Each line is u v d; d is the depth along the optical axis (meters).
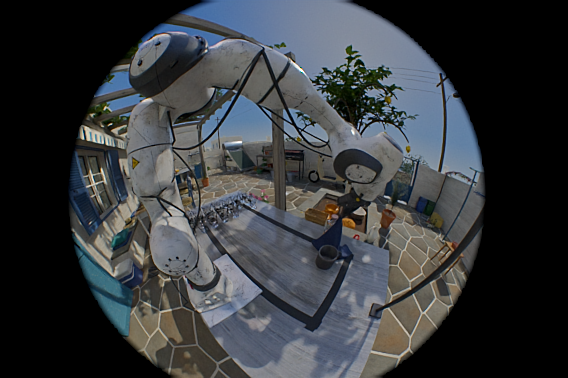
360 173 0.185
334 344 0.107
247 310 0.264
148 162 0.099
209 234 0.645
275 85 0.102
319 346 0.115
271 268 0.455
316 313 0.241
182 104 0.106
